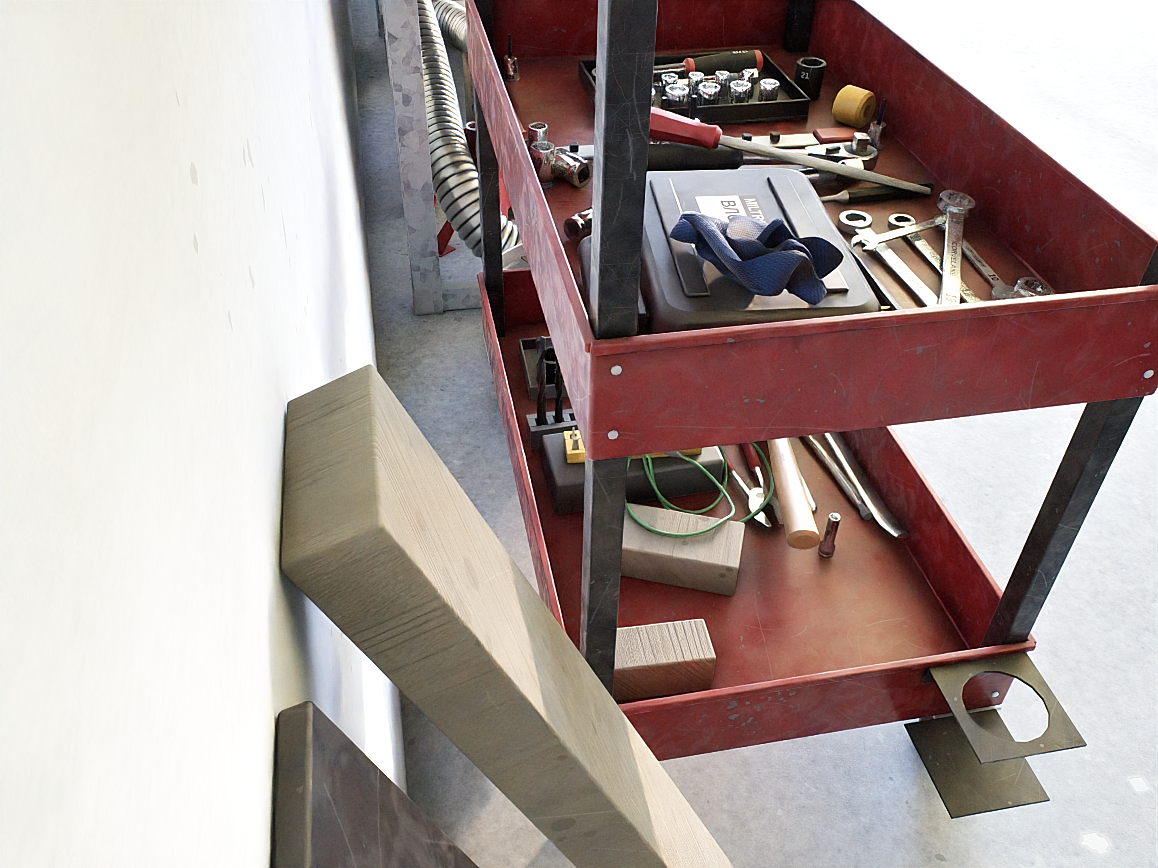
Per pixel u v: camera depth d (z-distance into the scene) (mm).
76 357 161
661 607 1054
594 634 789
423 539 374
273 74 517
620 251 570
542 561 980
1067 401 716
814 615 1050
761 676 990
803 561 1108
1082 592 1266
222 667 241
